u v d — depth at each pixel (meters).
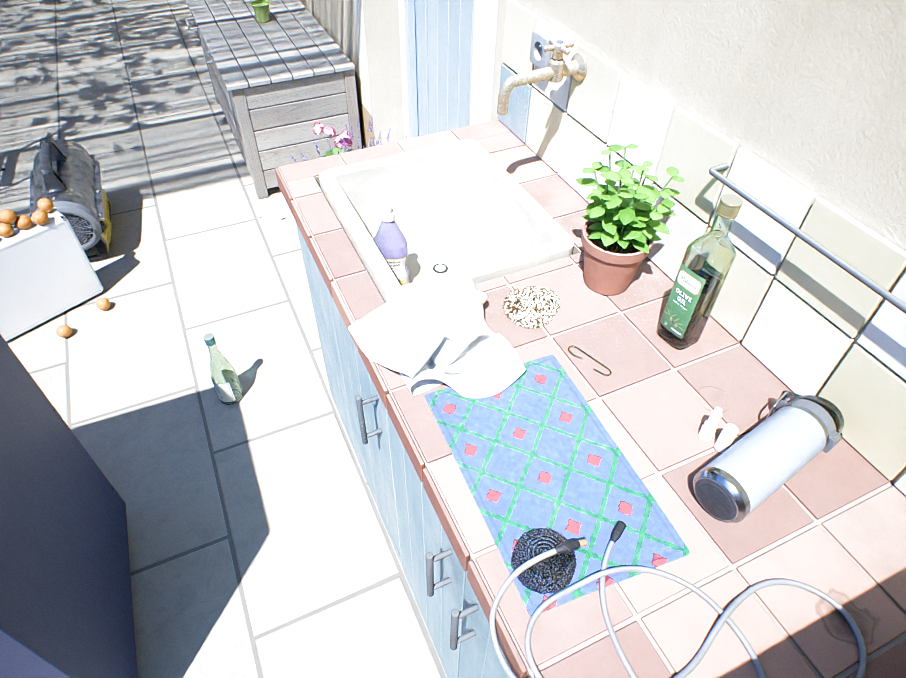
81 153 2.607
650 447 0.942
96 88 3.791
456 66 2.345
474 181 1.579
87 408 2.079
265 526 1.785
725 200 0.900
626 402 1.003
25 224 2.132
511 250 1.498
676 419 0.980
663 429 0.966
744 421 0.978
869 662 0.734
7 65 4.017
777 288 0.984
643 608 0.775
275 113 2.715
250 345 2.288
